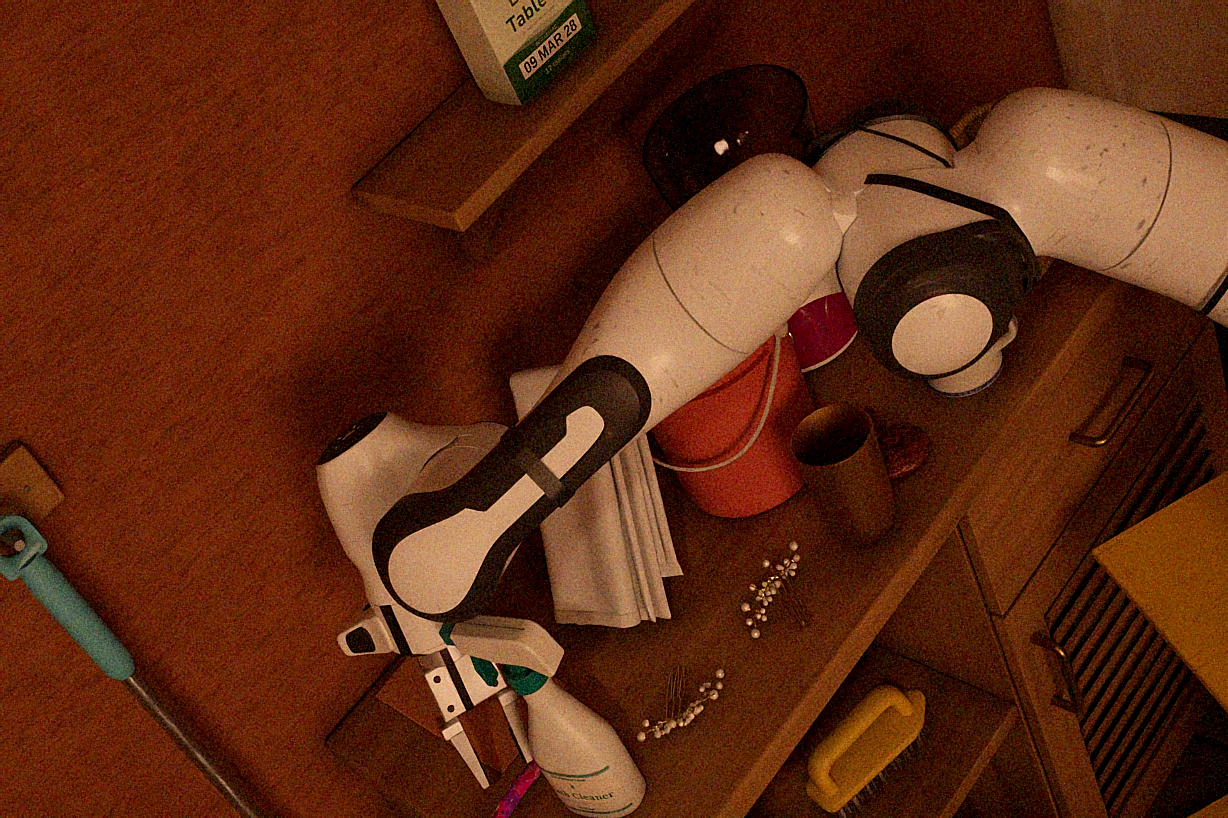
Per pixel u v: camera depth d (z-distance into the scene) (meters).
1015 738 1.677
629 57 1.372
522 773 1.343
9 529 1.174
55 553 1.273
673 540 1.498
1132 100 2.107
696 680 1.359
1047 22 2.103
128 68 1.227
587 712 1.244
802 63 1.777
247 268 1.339
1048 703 1.624
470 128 1.375
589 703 1.393
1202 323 1.679
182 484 1.341
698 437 1.407
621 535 1.393
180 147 1.272
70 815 1.335
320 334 1.405
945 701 1.660
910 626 1.665
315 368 1.409
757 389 1.385
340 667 1.504
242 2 1.282
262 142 1.322
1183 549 1.426
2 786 1.285
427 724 1.456
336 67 1.356
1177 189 1.020
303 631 1.464
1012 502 1.484
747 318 1.045
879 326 1.004
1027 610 1.550
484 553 1.100
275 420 1.392
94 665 1.320
